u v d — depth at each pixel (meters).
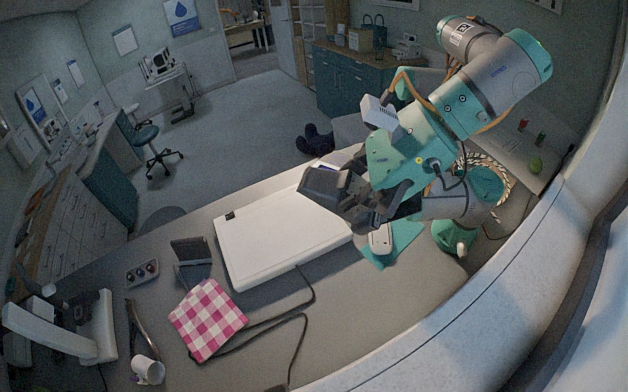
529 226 0.256
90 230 1.147
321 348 0.409
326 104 2.357
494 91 0.155
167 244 0.598
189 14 2.490
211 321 0.452
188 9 2.419
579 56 0.434
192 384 0.357
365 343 0.407
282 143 2.337
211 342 0.415
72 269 0.832
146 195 2.068
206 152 2.396
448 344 0.187
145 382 0.331
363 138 1.366
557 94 0.693
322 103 2.430
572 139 0.710
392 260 0.517
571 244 0.219
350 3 1.796
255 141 2.413
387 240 0.529
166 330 0.438
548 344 0.130
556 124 0.783
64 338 0.260
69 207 0.975
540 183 0.672
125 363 0.368
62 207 0.901
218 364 0.392
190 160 2.341
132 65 2.588
